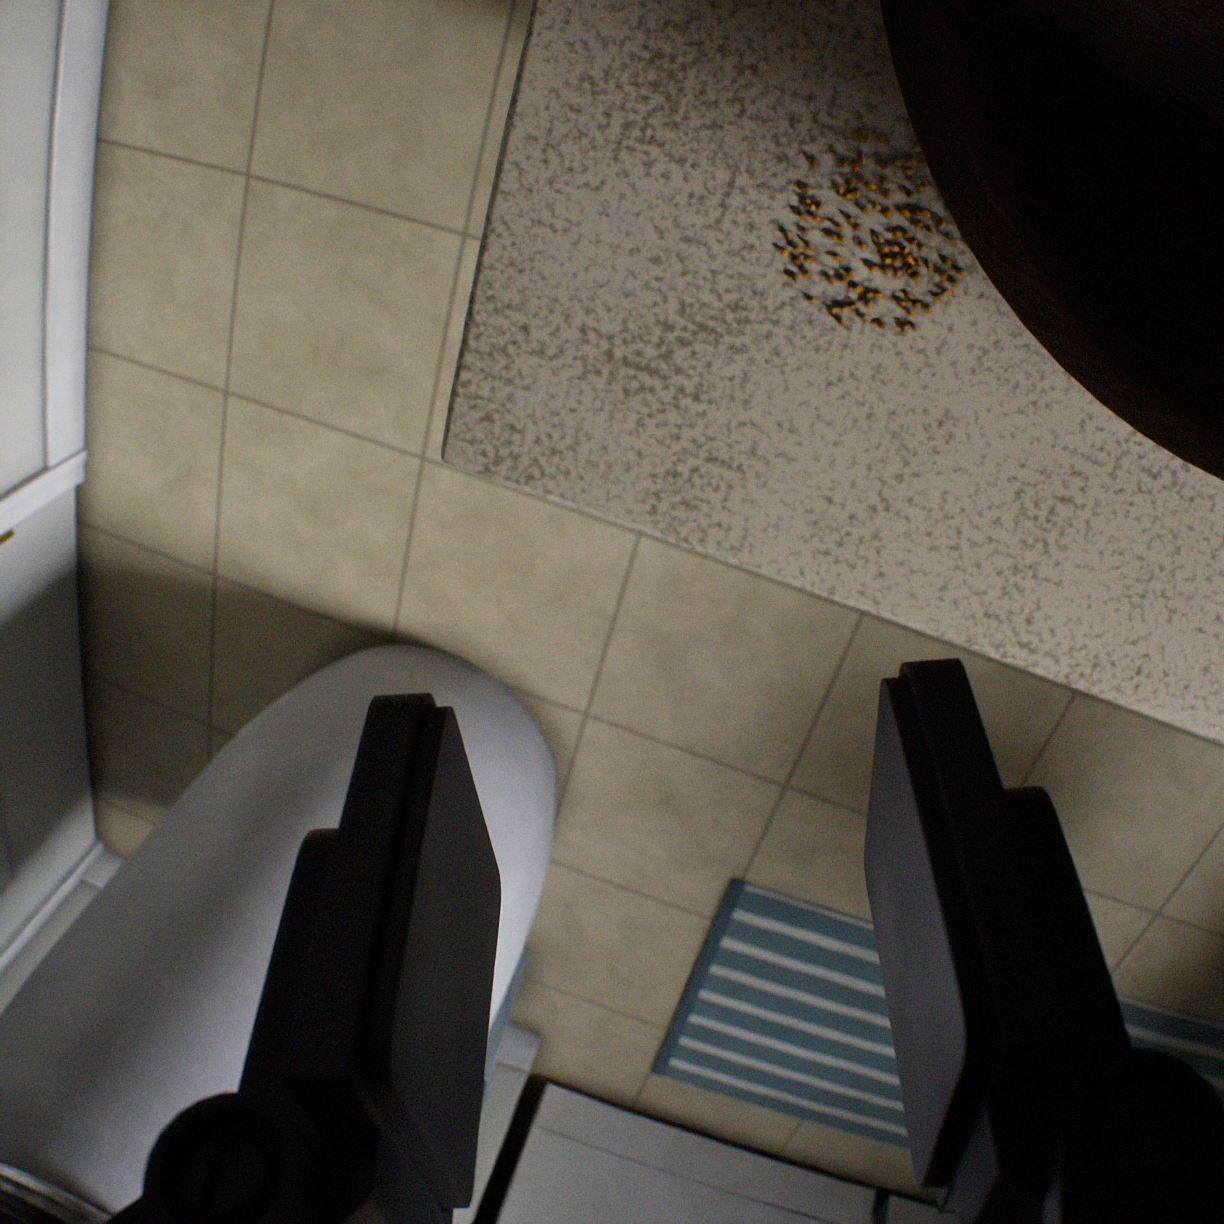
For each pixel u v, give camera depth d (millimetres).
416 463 1399
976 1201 72
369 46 1140
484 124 1160
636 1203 1796
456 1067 89
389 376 1345
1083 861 1460
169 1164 66
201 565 1572
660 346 319
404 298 1288
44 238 1262
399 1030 73
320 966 75
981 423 307
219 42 1171
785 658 1413
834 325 303
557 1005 1875
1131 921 1492
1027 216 219
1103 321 224
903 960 91
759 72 273
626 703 1508
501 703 1494
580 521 1385
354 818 85
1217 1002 1533
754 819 1557
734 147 285
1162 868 1434
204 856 1088
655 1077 1917
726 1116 1932
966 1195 75
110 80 1222
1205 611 316
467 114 1158
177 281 1346
